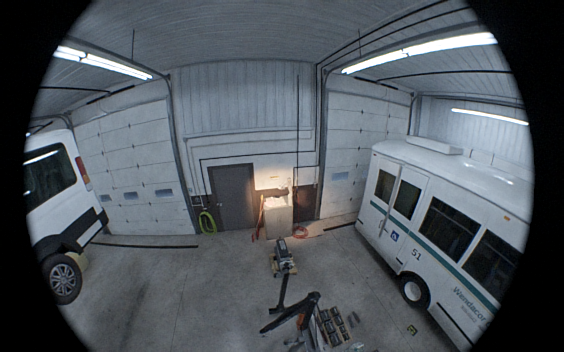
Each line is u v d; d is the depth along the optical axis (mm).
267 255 3758
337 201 4988
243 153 3867
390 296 2315
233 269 3312
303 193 4653
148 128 3040
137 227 3866
